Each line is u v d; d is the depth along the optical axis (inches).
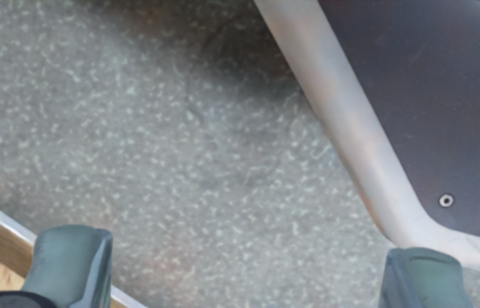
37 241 6.87
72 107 31.25
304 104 31.26
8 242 32.18
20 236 32.85
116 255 33.76
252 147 31.93
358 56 19.52
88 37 30.19
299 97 31.15
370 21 19.19
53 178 32.40
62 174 32.33
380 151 20.51
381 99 19.95
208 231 33.34
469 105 20.01
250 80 30.88
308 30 19.33
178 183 32.51
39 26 30.00
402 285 6.83
